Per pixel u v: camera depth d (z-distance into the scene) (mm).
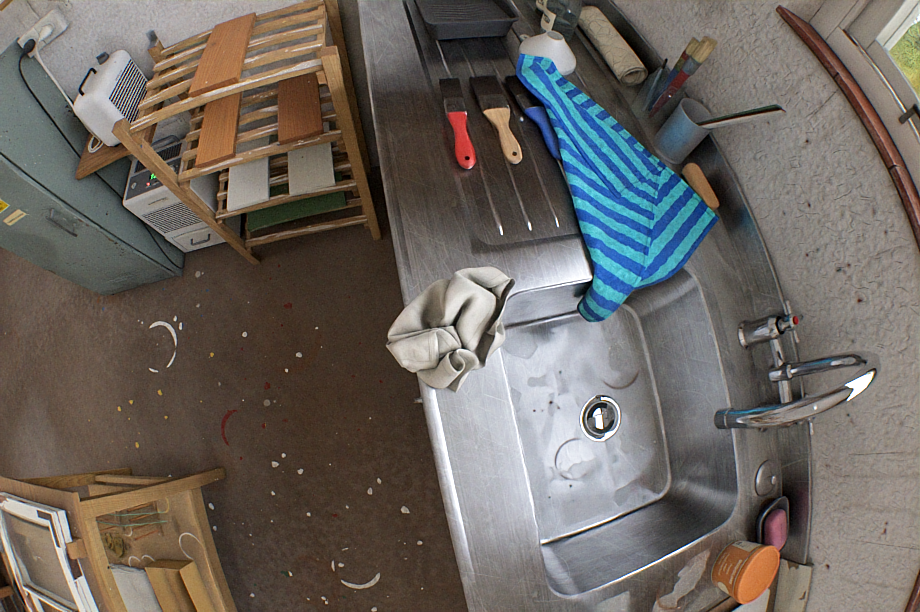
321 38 675
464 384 455
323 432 1265
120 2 471
